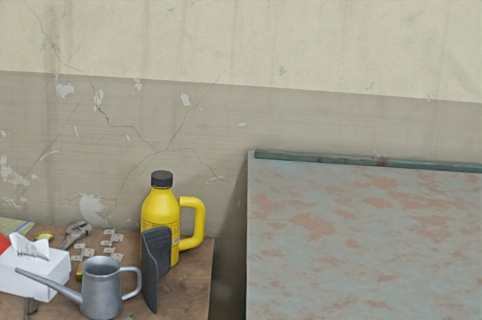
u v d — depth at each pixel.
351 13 1.843
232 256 2.080
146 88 1.915
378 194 1.762
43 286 1.699
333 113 1.933
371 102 1.922
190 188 2.010
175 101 1.926
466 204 1.744
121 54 1.885
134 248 1.945
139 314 1.700
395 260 1.509
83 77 1.906
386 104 1.923
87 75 1.905
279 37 1.866
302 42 1.870
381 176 1.848
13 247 1.753
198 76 1.903
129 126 1.951
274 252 1.509
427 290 1.419
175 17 1.851
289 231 1.586
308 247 1.534
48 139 1.966
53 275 1.712
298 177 1.814
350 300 1.377
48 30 1.865
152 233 1.780
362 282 1.432
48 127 1.954
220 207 2.028
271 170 1.838
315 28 1.857
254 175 1.808
